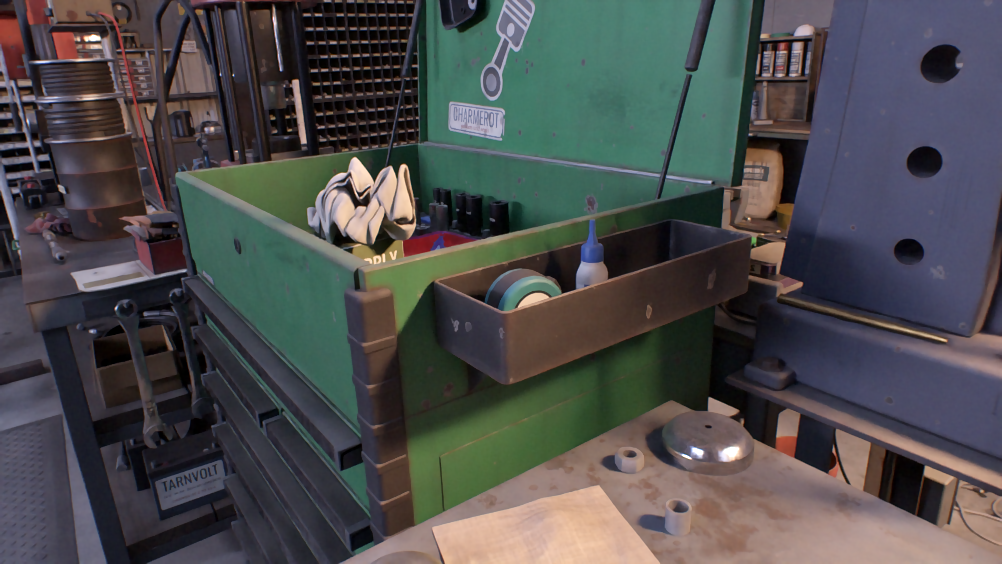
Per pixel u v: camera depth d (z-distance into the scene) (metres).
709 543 0.618
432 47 1.501
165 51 5.260
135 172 1.900
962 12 0.694
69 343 1.432
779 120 4.151
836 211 0.850
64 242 1.853
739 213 1.621
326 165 1.432
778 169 4.066
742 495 0.682
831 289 0.879
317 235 0.828
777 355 0.884
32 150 2.824
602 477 0.722
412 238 1.246
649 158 1.032
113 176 1.827
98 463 1.527
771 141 4.084
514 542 0.626
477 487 0.751
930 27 0.720
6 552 1.925
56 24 1.801
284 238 0.762
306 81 1.730
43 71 1.733
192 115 5.490
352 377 0.646
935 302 0.777
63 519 2.061
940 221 0.754
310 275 0.713
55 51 2.548
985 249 0.724
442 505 0.727
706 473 0.717
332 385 0.735
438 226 1.317
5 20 2.561
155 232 1.504
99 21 1.878
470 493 0.746
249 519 1.299
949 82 0.717
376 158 1.499
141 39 5.105
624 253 0.800
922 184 0.761
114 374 1.587
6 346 3.462
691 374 0.960
